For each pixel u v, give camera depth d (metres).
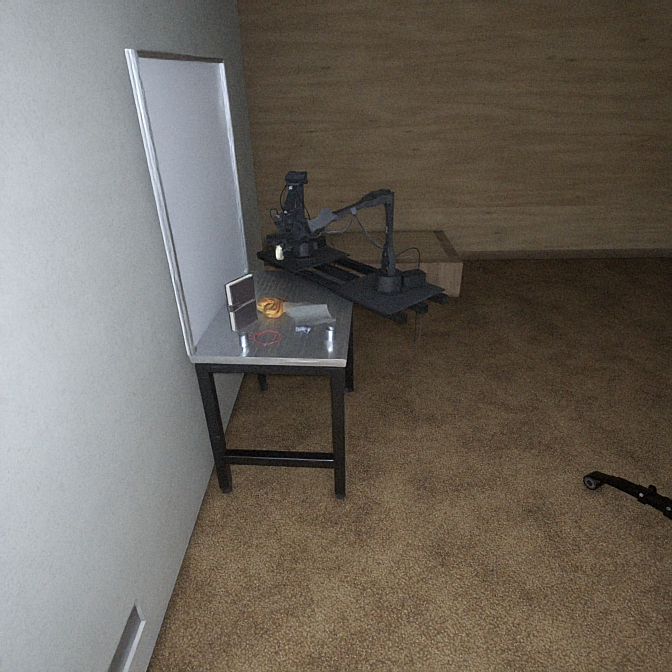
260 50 3.886
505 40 3.834
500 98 4.043
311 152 4.274
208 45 2.276
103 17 1.276
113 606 1.293
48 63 1.035
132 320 1.429
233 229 2.293
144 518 1.497
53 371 1.040
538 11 3.735
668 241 4.651
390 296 2.072
